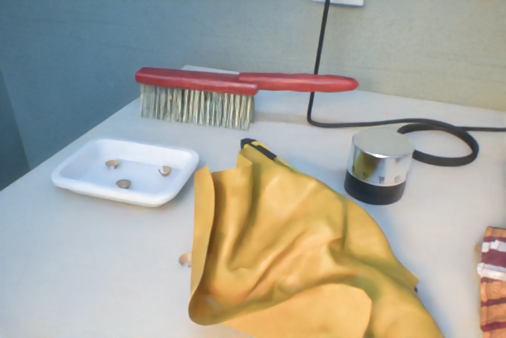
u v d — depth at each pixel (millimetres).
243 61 766
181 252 378
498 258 348
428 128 585
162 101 581
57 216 414
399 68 687
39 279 347
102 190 414
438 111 641
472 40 634
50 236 390
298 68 740
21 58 925
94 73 883
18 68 942
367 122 581
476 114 636
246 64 767
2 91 973
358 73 711
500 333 302
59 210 422
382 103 660
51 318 316
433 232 410
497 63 639
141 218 415
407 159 420
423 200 452
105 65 864
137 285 345
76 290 339
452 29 635
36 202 431
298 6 689
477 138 573
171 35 785
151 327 312
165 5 760
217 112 598
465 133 554
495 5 603
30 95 970
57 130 998
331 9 675
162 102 600
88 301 330
